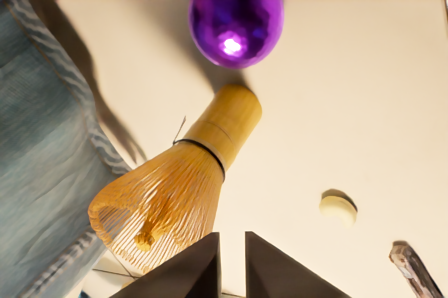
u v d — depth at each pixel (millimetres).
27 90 313
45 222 355
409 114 271
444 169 288
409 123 275
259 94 307
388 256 355
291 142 325
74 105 333
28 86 312
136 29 311
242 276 492
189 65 314
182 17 289
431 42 236
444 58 239
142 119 376
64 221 362
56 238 361
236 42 234
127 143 408
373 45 250
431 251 345
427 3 224
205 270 81
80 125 346
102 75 358
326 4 245
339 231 373
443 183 296
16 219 336
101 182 377
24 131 315
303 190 356
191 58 309
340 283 424
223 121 296
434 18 227
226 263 486
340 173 327
